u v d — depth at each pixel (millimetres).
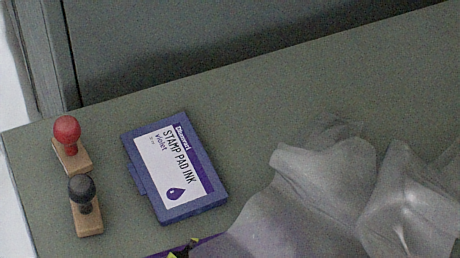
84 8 1244
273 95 1272
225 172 1219
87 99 1363
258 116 1257
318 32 1413
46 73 1542
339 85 1278
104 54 1312
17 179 1219
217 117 1258
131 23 1287
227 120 1255
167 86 1282
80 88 1344
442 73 1284
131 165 1210
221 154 1231
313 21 1393
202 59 1378
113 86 1361
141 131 1233
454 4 1339
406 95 1269
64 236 1180
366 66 1292
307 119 1254
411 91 1272
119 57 1324
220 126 1251
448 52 1300
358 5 1398
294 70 1291
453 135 1239
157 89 1280
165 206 1182
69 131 1176
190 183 1196
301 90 1275
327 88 1276
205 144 1239
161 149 1220
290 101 1267
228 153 1232
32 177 1220
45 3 1221
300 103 1266
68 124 1179
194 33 1336
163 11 1290
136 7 1270
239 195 1203
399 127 1246
